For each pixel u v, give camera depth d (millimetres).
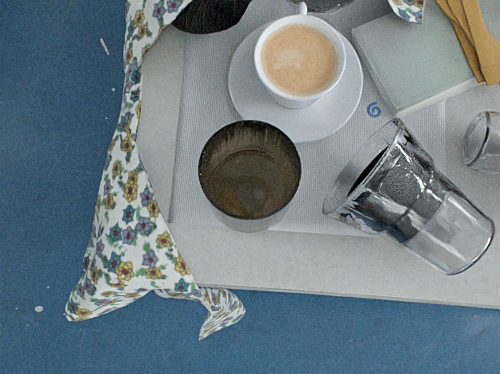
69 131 1412
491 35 570
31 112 1421
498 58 563
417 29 577
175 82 573
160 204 543
